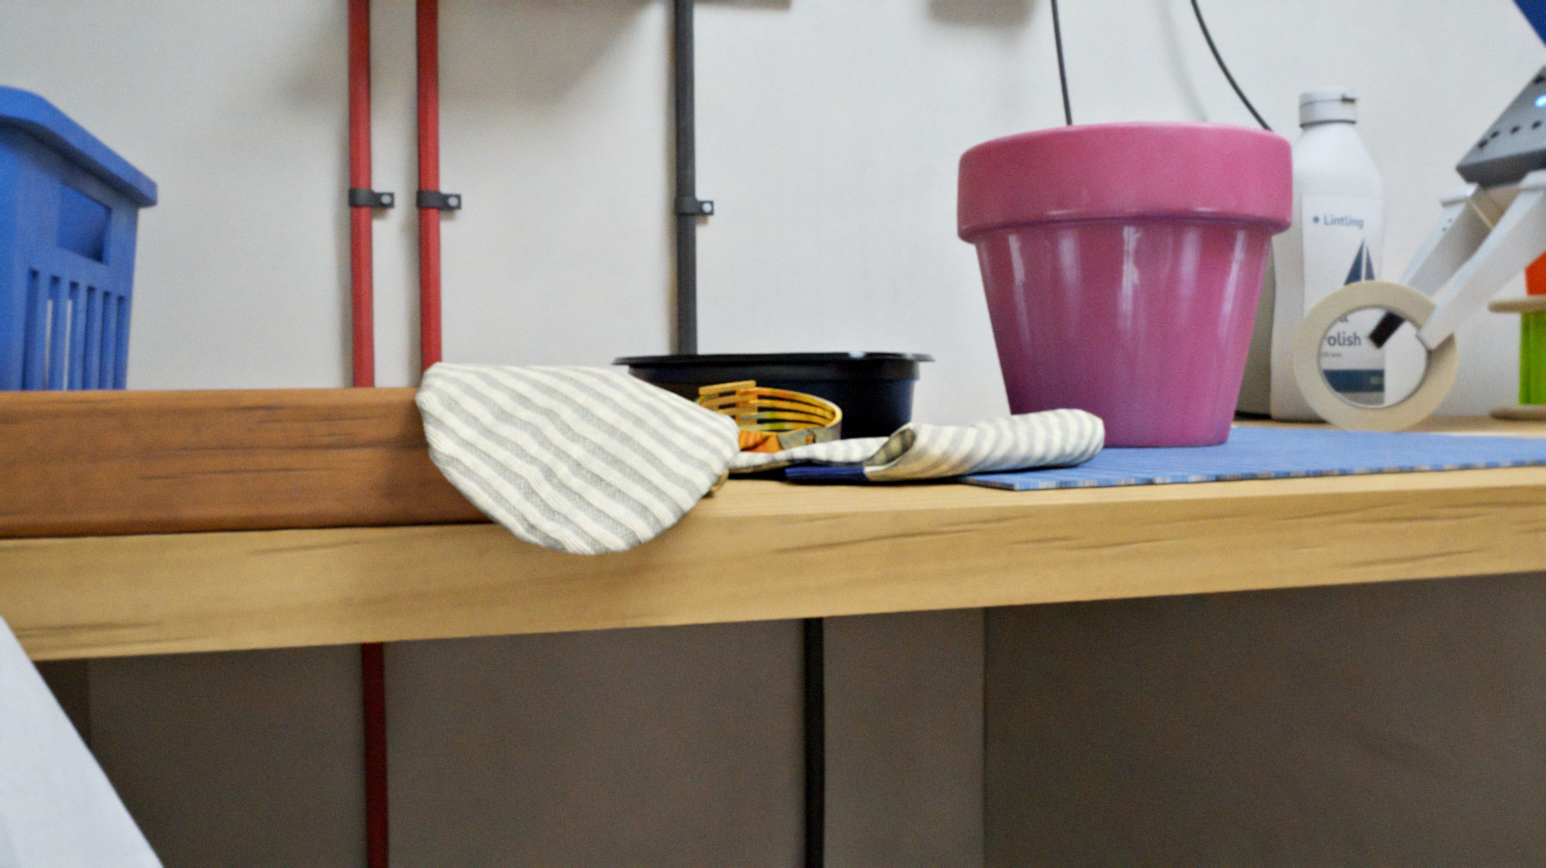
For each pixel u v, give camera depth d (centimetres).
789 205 84.4
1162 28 91.4
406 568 27.0
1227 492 33.5
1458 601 47.3
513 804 80.7
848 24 85.2
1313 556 33.0
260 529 26.6
